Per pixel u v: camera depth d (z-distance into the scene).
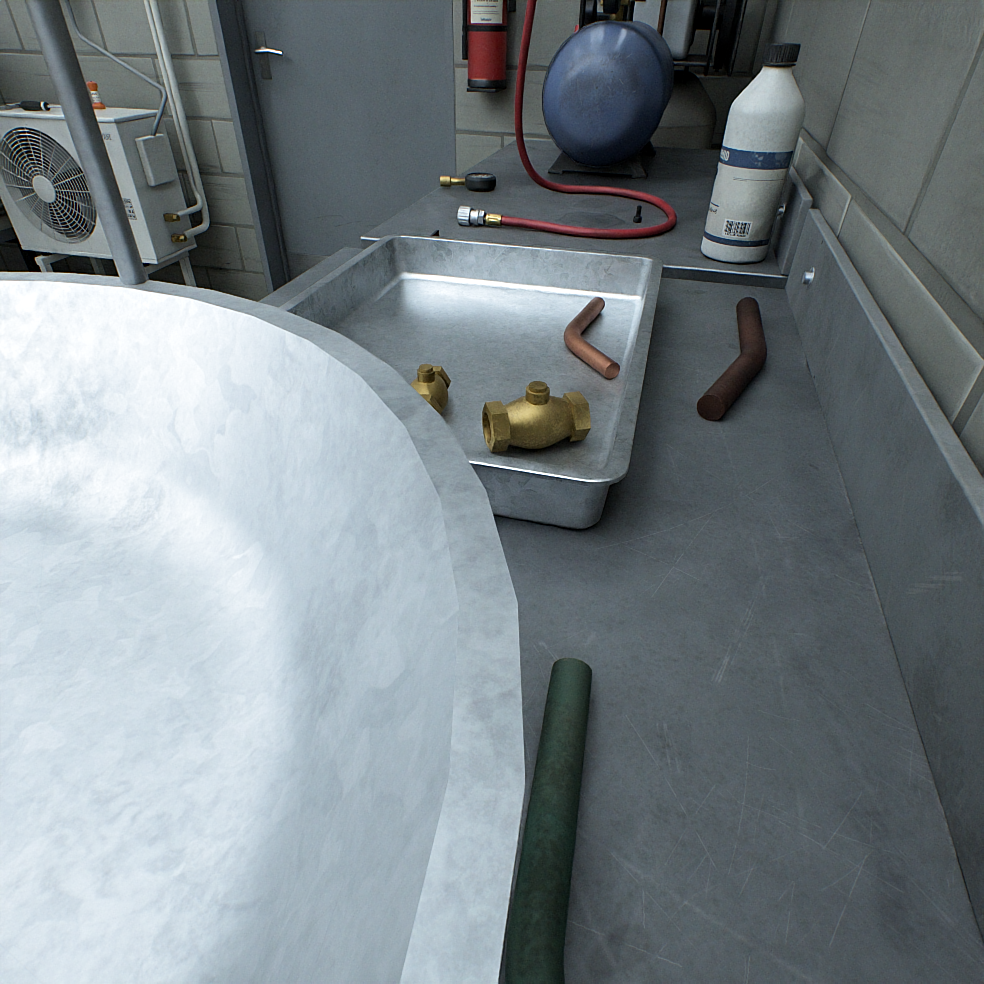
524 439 0.440
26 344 0.210
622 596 0.349
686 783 0.264
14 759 0.138
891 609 0.331
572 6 1.993
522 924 0.206
